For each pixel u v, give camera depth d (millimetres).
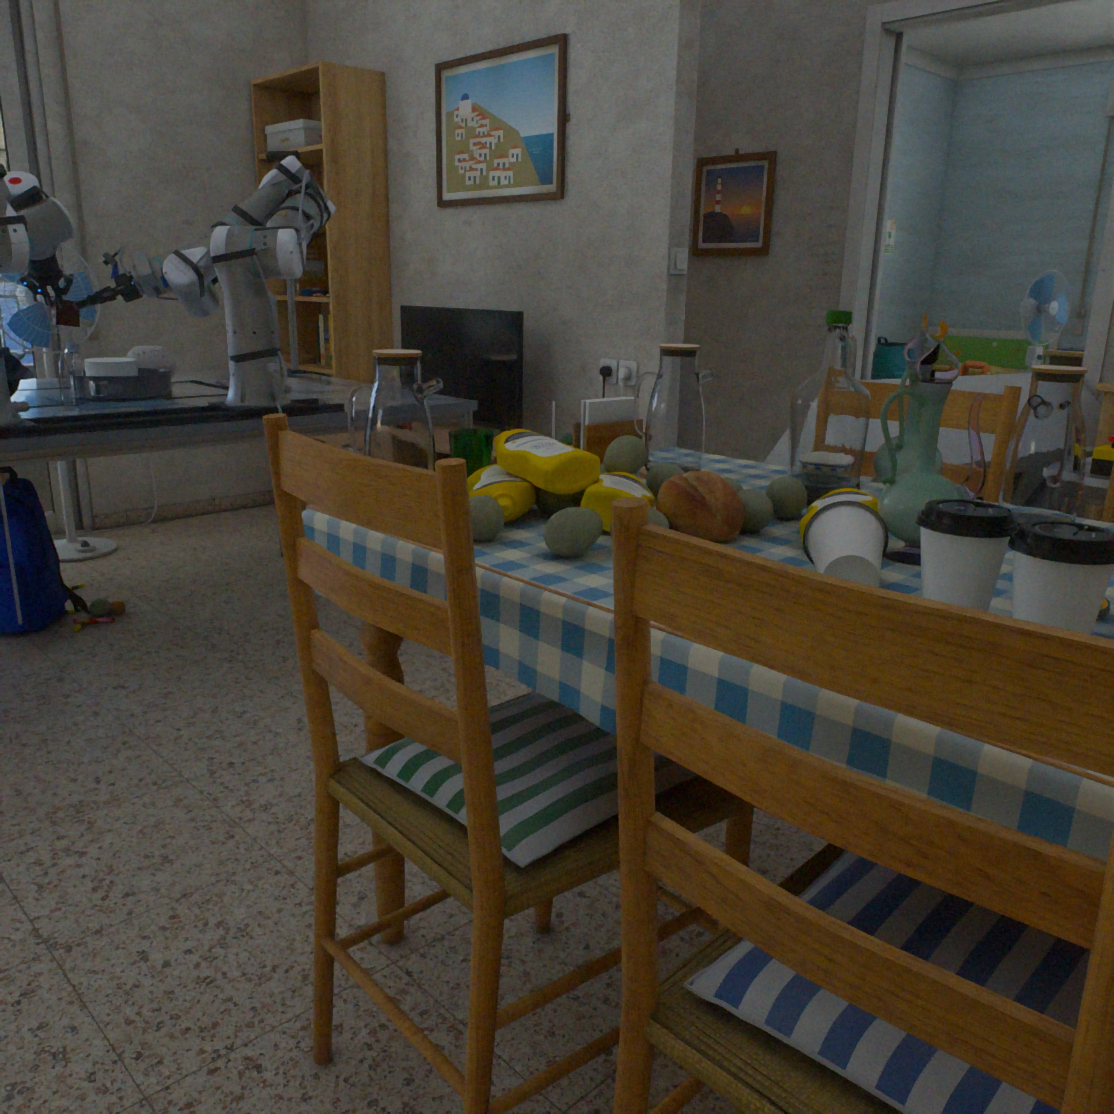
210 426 2272
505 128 3521
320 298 4114
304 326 4607
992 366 6392
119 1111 1282
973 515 909
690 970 913
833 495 1314
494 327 3489
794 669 609
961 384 3105
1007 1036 585
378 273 4166
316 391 2944
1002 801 715
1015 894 552
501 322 3457
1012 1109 727
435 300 4014
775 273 4186
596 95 3193
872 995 642
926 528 934
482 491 1323
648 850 793
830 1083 787
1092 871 521
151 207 4051
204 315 2672
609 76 3139
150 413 2316
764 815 2032
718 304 4431
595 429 1702
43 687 2587
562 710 1363
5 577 2896
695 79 3012
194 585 3463
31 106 3699
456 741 965
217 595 3360
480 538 1225
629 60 3070
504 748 1265
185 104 4057
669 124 3002
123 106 3895
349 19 4097
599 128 3209
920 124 6251
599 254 3309
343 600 1051
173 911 1687
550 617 1054
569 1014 1468
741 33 4097
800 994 831
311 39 4328
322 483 1016
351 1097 1311
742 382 4412
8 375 2481
